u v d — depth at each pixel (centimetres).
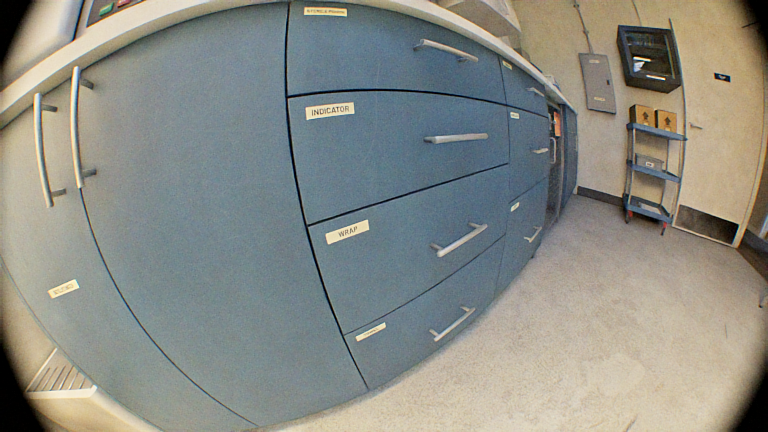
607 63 83.8
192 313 16.3
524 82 52.7
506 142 48.4
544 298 70.2
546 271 85.9
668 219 51.1
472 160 40.8
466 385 45.0
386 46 25.4
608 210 125.4
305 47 19.5
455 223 41.4
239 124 17.9
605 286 57.8
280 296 24.4
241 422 19.5
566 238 107.3
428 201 35.8
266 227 22.2
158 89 9.6
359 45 23.2
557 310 60.9
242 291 21.1
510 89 46.9
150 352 9.6
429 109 32.1
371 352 36.5
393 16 24.3
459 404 38.7
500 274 63.2
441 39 30.5
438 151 34.9
